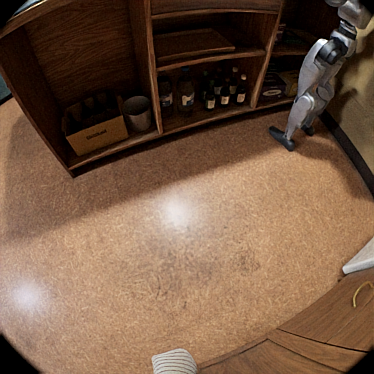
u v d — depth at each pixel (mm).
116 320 779
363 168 1125
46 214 994
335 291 687
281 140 1226
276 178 1132
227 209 1046
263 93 1216
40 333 682
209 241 971
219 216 1028
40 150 1192
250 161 1177
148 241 963
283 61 1455
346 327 366
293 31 1015
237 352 608
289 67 1426
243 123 1308
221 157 1183
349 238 967
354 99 1013
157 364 460
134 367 671
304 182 1126
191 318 804
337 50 619
